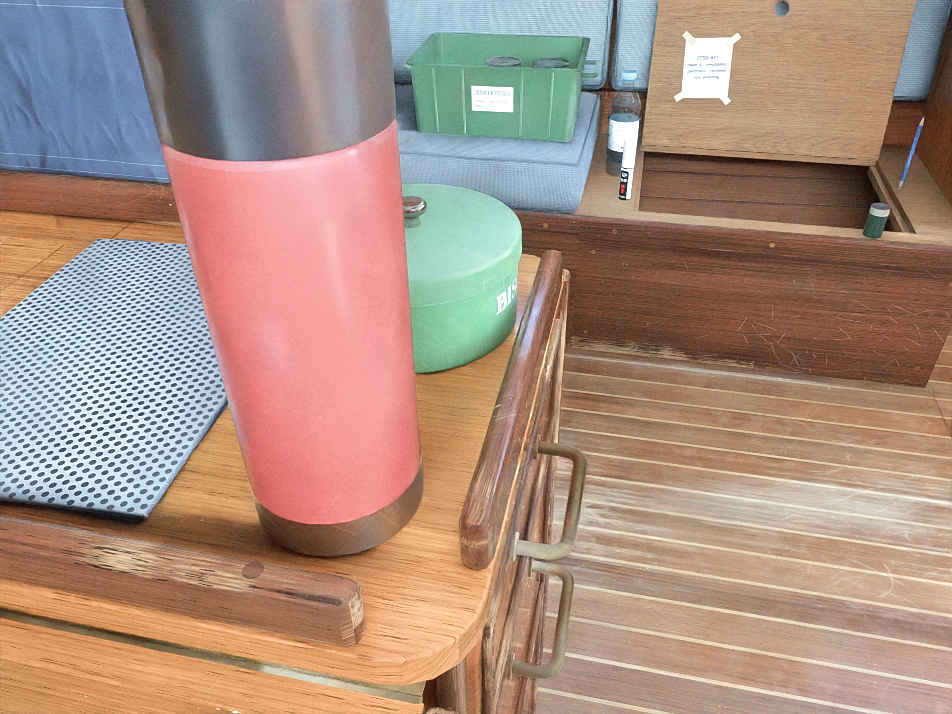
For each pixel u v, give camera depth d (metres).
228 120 0.232
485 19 1.828
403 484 0.351
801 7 1.683
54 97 1.621
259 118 0.231
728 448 1.458
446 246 0.457
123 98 1.587
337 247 0.264
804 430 1.497
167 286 0.545
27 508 0.382
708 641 1.124
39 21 1.527
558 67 1.611
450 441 0.419
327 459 0.316
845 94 1.727
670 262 1.556
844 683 1.068
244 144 0.236
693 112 1.808
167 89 0.234
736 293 1.564
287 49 0.222
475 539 0.331
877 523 1.303
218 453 0.413
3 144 1.721
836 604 1.173
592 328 1.690
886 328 1.538
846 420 1.520
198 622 0.328
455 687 0.364
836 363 1.608
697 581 1.210
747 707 1.041
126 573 0.315
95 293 0.538
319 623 0.305
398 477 0.345
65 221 0.650
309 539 0.346
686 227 1.491
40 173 1.746
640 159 1.842
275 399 0.298
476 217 0.490
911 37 1.708
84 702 0.347
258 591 0.303
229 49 0.219
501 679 0.434
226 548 0.360
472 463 0.405
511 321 0.496
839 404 1.560
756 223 1.521
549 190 1.533
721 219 1.537
